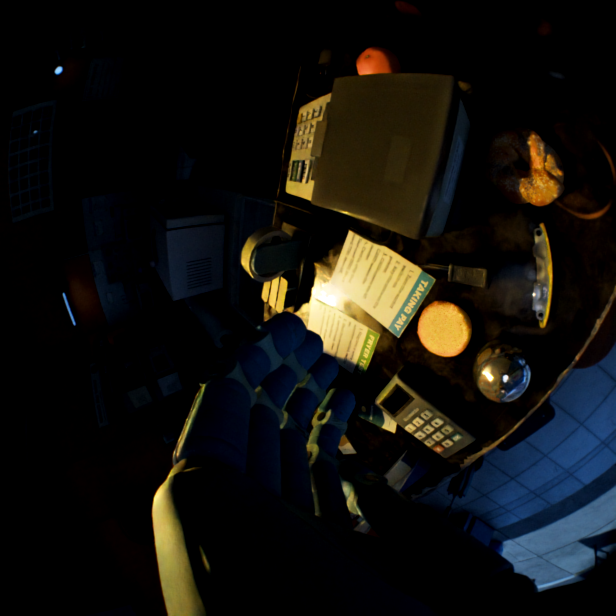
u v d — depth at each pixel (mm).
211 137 712
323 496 59
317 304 431
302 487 52
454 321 248
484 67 112
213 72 461
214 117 642
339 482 68
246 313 934
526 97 100
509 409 219
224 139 754
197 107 581
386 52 153
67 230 1952
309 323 462
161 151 3195
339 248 361
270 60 1325
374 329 357
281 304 445
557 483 642
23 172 1369
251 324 955
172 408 2307
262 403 67
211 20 929
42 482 869
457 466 291
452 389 281
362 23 166
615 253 87
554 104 78
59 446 1310
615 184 62
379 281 326
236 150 2054
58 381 1929
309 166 270
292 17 950
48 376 1898
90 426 1704
